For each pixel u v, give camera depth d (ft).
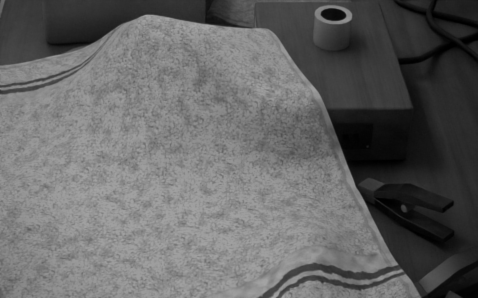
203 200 3.458
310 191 3.522
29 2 4.524
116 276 3.169
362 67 3.719
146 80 3.596
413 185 3.383
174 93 3.577
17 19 4.408
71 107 3.681
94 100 3.654
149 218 3.384
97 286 3.133
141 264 3.214
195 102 3.581
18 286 3.119
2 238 3.277
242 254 3.253
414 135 3.821
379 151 3.635
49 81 3.965
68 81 3.841
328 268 3.142
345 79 3.655
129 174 3.523
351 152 3.632
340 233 3.331
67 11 4.148
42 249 3.252
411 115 3.550
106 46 3.761
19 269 3.177
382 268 3.238
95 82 3.664
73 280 3.149
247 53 3.597
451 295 3.121
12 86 3.968
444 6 4.588
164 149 3.552
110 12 4.177
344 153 3.633
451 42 4.301
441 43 4.337
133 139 3.576
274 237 3.288
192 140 3.571
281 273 3.130
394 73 3.695
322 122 3.513
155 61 3.590
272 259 3.207
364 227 3.395
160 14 4.212
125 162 3.547
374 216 3.461
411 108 3.534
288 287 3.057
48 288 3.118
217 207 3.435
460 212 3.485
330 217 3.413
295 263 3.130
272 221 3.370
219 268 3.207
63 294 3.101
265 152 3.555
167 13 4.214
